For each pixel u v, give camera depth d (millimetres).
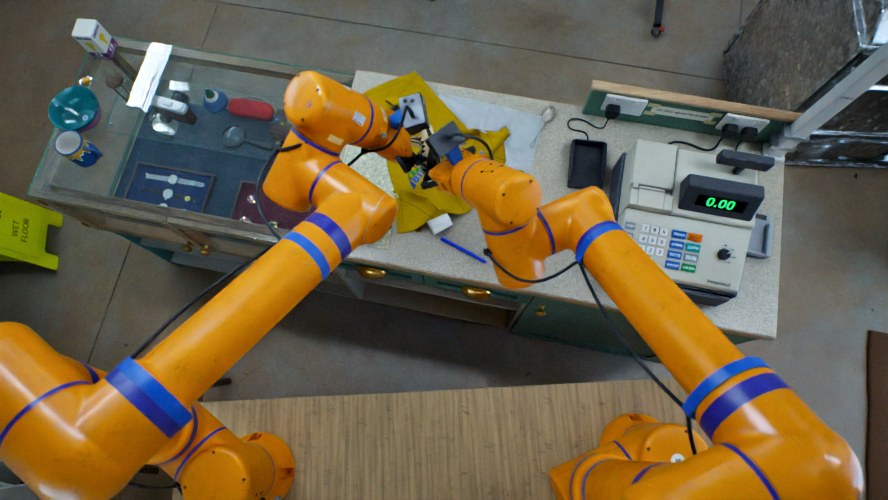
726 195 1305
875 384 2286
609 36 2773
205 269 2516
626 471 870
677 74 2705
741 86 2477
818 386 2301
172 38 2848
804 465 642
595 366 2351
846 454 650
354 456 1486
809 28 1991
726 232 1355
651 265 923
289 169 1001
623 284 920
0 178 2668
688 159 1388
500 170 983
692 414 816
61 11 2915
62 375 741
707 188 1302
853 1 1767
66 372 751
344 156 1626
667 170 1369
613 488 880
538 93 2700
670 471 692
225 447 1237
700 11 2796
